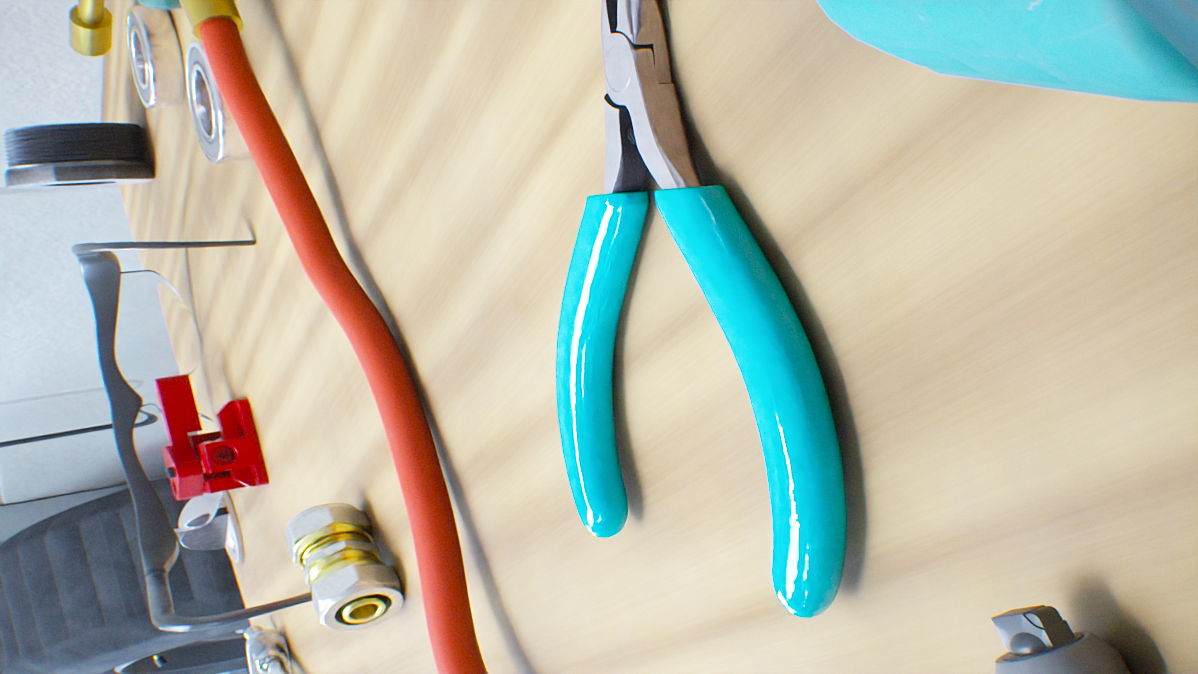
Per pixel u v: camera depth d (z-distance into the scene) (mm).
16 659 1403
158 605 491
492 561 305
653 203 202
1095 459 132
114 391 593
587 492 225
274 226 427
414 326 319
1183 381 121
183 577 1325
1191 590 125
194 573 1325
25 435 1304
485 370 282
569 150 224
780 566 172
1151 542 128
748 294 170
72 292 997
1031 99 130
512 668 309
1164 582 128
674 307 203
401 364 325
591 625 260
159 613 479
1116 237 124
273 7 372
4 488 1467
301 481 475
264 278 457
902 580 166
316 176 369
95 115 759
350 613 378
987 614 152
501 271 262
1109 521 132
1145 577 130
